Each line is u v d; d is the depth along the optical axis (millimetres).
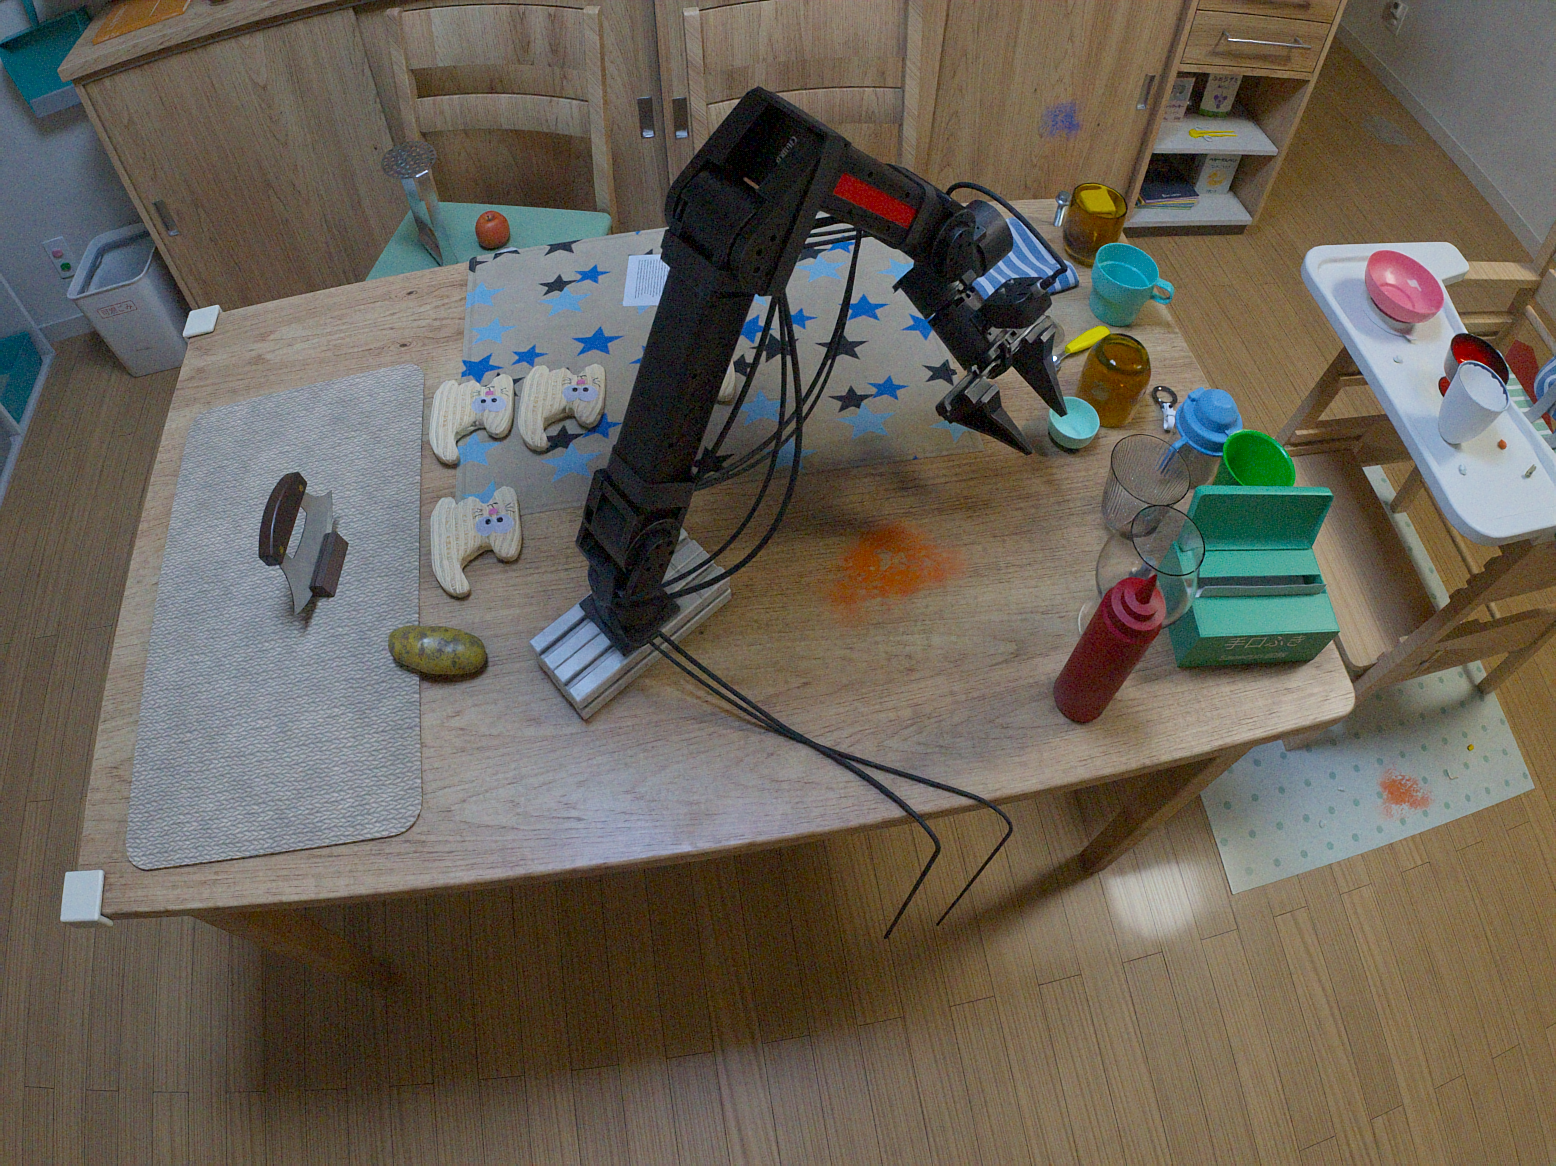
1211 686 858
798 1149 1249
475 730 844
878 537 949
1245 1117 1237
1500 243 2376
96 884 747
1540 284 1223
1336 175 2492
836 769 824
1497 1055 1237
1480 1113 1190
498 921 1425
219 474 1000
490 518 934
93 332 2174
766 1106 1282
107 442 1963
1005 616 901
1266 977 1349
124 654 883
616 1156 1243
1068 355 1083
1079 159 2040
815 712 852
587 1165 1236
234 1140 1224
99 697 1619
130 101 1476
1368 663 1327
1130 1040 1313
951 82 1834
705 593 870
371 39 1537
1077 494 976
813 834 796
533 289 1147
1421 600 1385
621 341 1094
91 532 1827
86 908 734
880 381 1057
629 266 1164
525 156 1828
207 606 909
